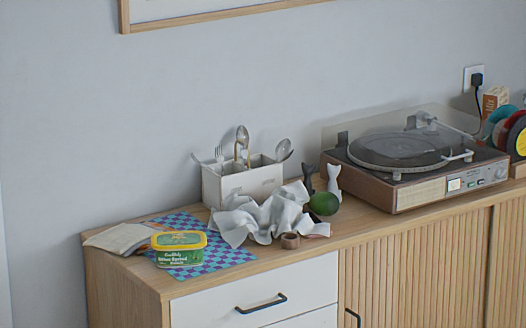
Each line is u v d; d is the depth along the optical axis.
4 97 2.918
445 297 3.412
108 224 3.192
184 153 3.265
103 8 3.001
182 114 3.225
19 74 2.923
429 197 3.234
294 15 3.341
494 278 3.477
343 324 3.170
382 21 3.529
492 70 3.848
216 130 3.303
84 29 2.988
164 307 2.819
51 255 3.120
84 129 3.069
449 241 3.354
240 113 3.333
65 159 3.063
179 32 3.146
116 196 3.181
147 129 3.176
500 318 3.544
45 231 3.090
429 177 3.220
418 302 3.357
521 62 3.914
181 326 2.864
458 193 3.294
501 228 3.430
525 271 3.549
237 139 3.254
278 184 3.291
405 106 3.678
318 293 3.086
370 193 3.244
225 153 3.343
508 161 3.378
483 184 3.340
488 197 3.338
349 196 3.349
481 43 3.786
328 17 3.411
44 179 3.045
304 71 3.418
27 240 3.068
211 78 3.245
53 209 3.085
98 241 3.051
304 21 3.367
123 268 2.939
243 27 3.256
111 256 2.989
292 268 3.011
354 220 3.189
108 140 3.118
